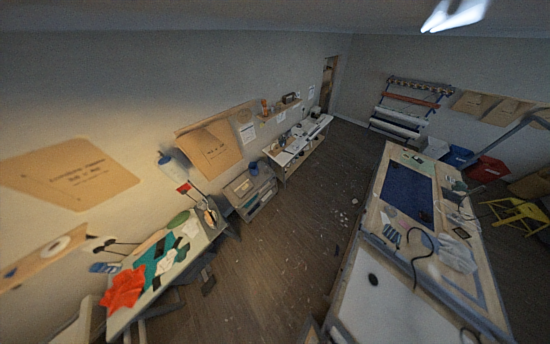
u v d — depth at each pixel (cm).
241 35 111.3
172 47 80.6
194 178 130.2
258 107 162.3
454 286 87.7
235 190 156.4
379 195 144.5
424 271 94.6
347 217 196.3
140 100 78.6
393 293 86.1
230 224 182.0
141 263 98.0
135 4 46.9
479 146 243.8
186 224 117.9
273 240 173.8
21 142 53.1
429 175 163.8
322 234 179.1
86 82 60.7
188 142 105.9
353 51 317.6
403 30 237.8
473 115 231.1
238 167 176.8
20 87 48.8
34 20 45.3
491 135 226.7
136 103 77.7
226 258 157.9
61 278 78.8
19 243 61.7
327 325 75.6
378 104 323.8
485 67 198.2
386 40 266.0
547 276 138.1
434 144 287.2
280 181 248.2
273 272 148.3
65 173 65.6
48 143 58.5
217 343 110.0
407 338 71.7
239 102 137.8
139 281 89.4
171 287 136.7
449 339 70.8
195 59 92.8
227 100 126.0
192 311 124.1
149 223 111.2
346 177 253.9
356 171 264.8
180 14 71.9
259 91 153.2
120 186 86.1
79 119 63.1
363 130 378.2
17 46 45.5
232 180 171.1
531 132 195.6
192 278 135.0
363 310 80.6
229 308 126.3
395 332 73.5
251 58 127.9
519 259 150.7
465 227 116.7
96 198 78.7
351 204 212.0
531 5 44.3
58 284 78.6
